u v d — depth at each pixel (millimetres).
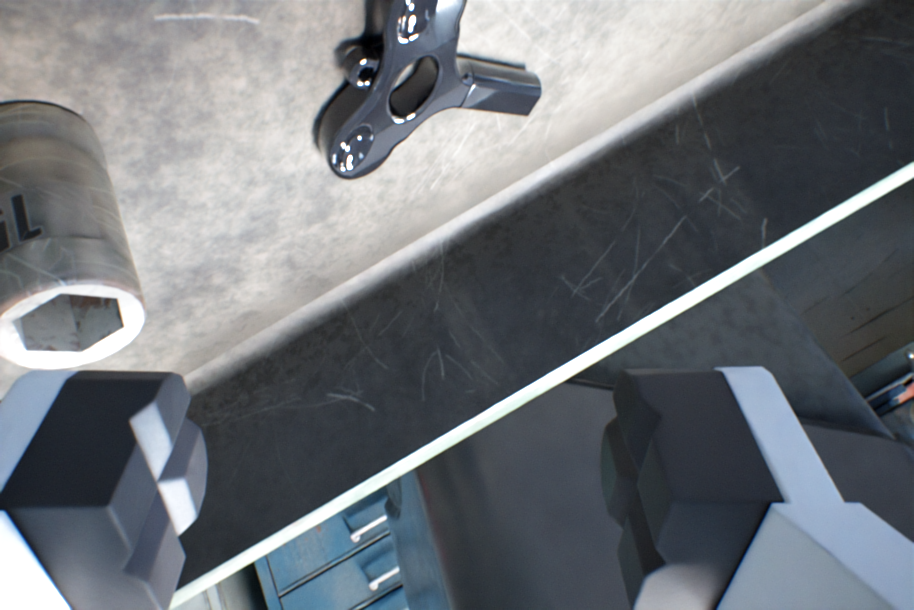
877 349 2097
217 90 130
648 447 59
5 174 105
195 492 71
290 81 137
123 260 109
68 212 105
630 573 64
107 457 55
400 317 209
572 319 198
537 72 172
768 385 62
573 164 214
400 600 1578
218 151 143
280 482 199
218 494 202
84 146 118
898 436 1217
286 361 212
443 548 662
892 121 198
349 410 202
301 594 1630
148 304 174
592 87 188
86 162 114
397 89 152
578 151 212
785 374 763
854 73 206
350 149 151
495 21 150
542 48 165
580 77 182
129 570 58
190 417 213
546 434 678
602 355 201
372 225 193
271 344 214
